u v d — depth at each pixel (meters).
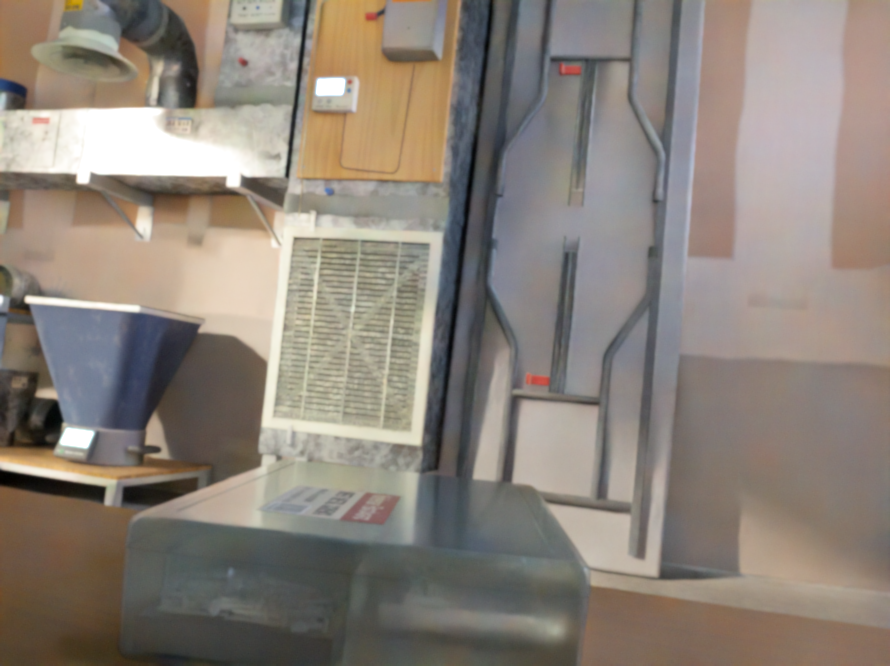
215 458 2.671
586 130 2.342
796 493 2.200
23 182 2.820
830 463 2.184
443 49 2.248
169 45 2.538
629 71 2.320
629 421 2.168
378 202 2.272
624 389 2.186
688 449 2.285
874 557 2.133
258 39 2.447
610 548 2.122
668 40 2.327
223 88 2.461
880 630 0.530
